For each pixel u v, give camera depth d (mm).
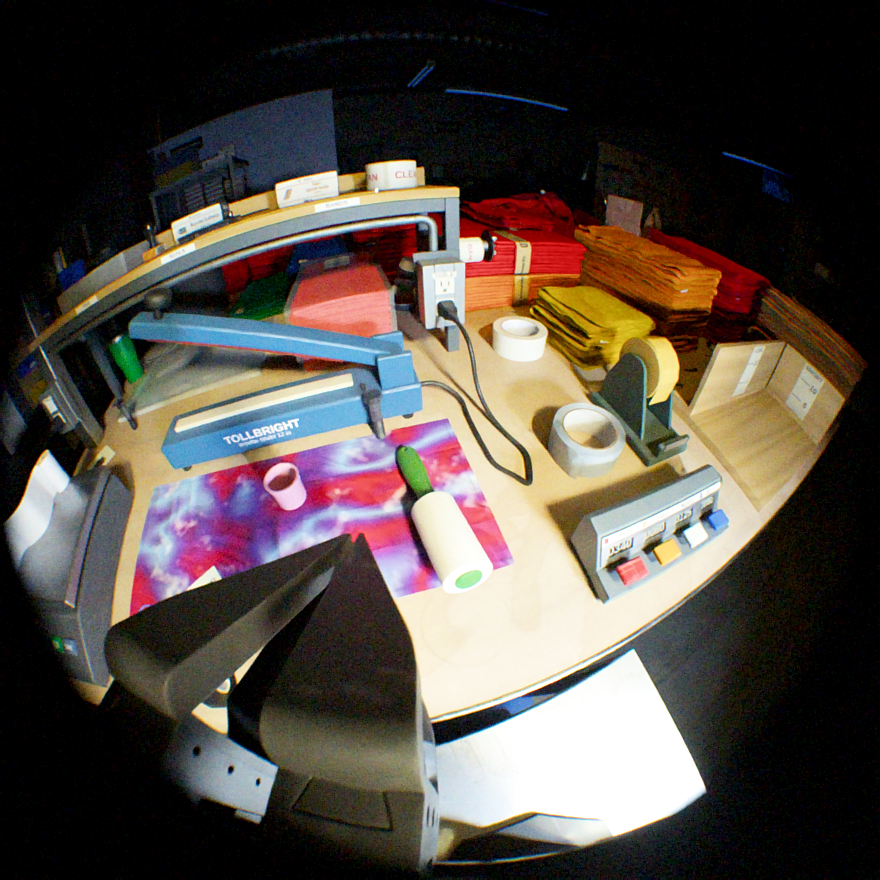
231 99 2479
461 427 514
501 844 138
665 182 2614
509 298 828
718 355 400
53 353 329
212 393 619
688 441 475
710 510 345
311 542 378
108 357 1602
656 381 414
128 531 367
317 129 2128
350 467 462
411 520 400
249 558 357
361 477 449
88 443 492
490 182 5711
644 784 165
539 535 378
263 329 393
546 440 489
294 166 2351
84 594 216
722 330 714
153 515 393
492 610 317
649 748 201
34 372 793
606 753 212
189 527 383
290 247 1127
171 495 423
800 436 442
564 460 435
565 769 208
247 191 2231
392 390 486
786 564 1003
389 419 532
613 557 312
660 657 899
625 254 657
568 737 238
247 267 1207
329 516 405
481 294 798
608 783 181
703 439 468
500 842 141
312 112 1963
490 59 2545
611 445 416
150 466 469
